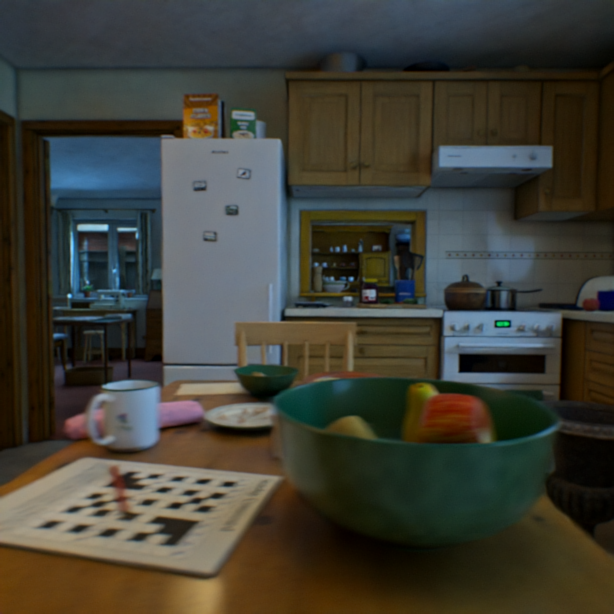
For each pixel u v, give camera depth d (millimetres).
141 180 5838
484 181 2750
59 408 3936
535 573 395
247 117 2480
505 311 2355
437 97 2583
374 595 365
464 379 2360
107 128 2926
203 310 2337
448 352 2354
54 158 4900
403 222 2995
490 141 2590
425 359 2405
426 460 343
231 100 2920
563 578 389
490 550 430
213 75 2914
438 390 596
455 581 384
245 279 2325
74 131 2946
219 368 2351
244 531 461
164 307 2340
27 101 2942
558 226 2917
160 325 6572
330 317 2396
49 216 3120
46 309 3101
